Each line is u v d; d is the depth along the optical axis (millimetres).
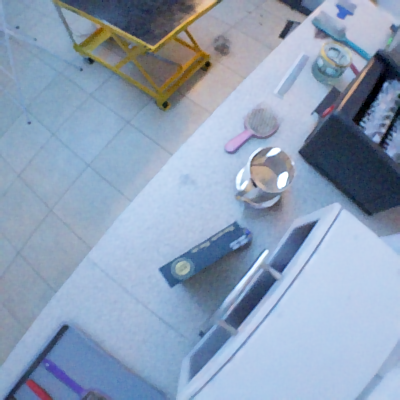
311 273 371
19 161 1610
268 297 373
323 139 543
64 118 1665
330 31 735
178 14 1076
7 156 1618
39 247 1506
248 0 1879
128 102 1682
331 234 382
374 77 512
